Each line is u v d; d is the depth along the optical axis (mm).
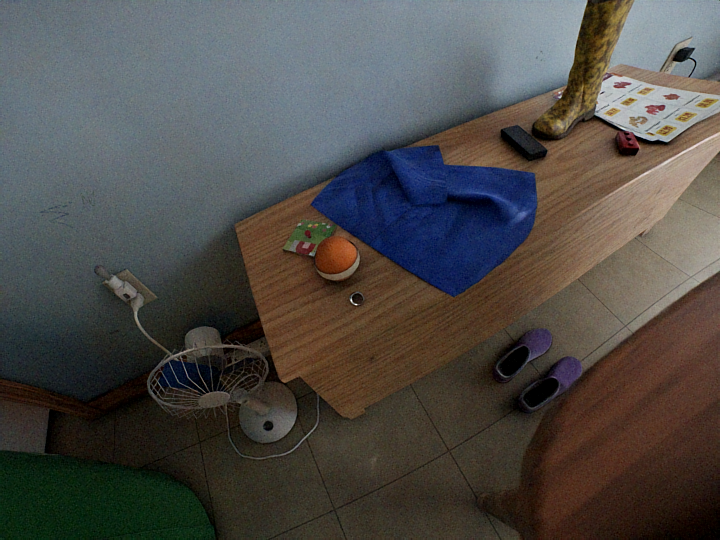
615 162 565
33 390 739
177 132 523
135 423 895
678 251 876
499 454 676
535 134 653
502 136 676
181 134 528
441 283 481
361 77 597
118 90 437
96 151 478
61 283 598
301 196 679
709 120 586
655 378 92
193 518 637
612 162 566
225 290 821
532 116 711
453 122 761
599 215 612
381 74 608
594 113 665
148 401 937
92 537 424
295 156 658
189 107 504
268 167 649
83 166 483
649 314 783
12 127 409
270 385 876
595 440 86
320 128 638
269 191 687
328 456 756
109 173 511
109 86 428
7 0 340
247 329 943
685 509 73
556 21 666
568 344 795
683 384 89
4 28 351
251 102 546
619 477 79
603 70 568
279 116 586
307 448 777
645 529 72
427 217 568
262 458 773
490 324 728
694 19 860
